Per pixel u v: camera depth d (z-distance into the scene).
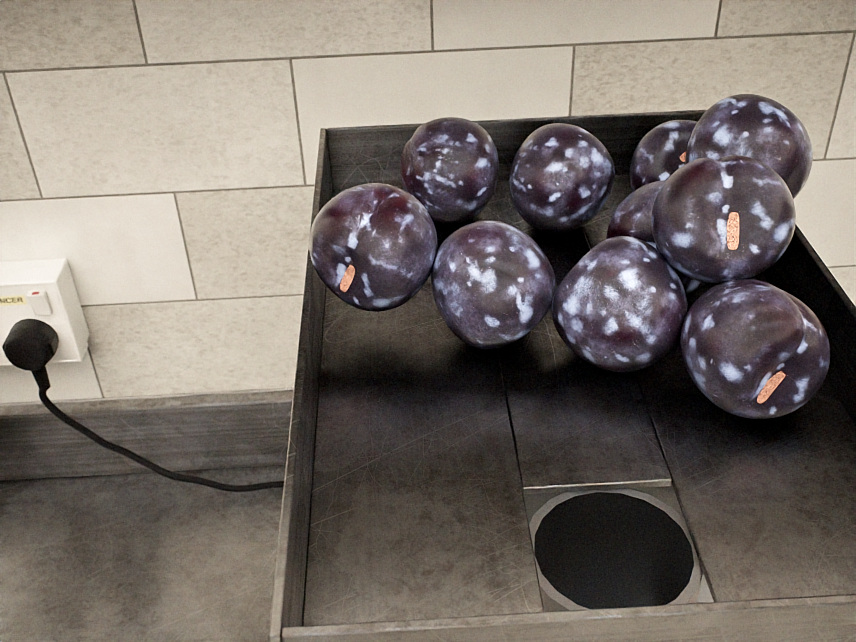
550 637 0.297
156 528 0.817
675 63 0.676
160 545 0.802
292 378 0.832
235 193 0.721
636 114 0.591
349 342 0.478
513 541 0.370
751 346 0.387
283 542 0.320
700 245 0.408
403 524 0.379
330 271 0.449
